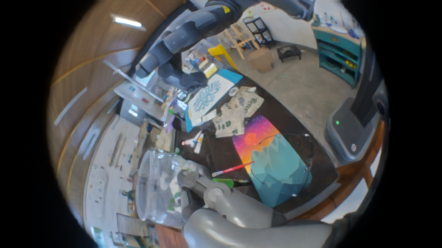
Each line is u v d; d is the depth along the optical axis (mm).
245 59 2073
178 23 67
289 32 943
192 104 705
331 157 428
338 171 196
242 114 334
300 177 146
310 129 682
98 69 920
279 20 866
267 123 270
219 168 312
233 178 262
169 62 83
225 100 468
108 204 694
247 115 333
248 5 85
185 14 2297
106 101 2200
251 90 363
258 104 324
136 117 4896
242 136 310
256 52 1184
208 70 872
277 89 1145
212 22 74
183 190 90
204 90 681
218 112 460
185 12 2225
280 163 196
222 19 85
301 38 828
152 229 847
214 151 364
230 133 347
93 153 1844
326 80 644
